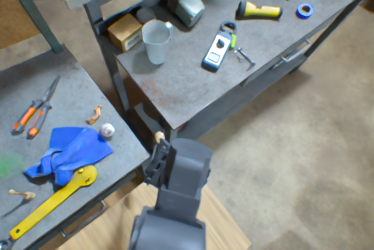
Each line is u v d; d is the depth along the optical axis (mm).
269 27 1005
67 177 764
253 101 1873
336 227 1614
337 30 2157
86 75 931
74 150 791
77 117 873
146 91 864
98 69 1849
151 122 1514
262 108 1859
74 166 794
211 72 915
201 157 292
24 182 788
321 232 1595
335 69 2025
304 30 1012
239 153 1721
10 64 1798
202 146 327
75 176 789
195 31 971
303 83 1961
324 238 1585
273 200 1632
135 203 758
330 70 2019
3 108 862
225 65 930
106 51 1065
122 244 719
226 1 1032
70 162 807
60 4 2007
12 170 798
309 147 1782
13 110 862
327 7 1058
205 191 788
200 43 954
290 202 1638
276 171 1701
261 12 990
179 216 296
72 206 775
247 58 939
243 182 1654
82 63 1854
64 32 1927
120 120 882
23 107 869
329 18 1051
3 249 715
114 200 1340
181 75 899
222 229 755
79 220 1296
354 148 1807
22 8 764
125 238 725
